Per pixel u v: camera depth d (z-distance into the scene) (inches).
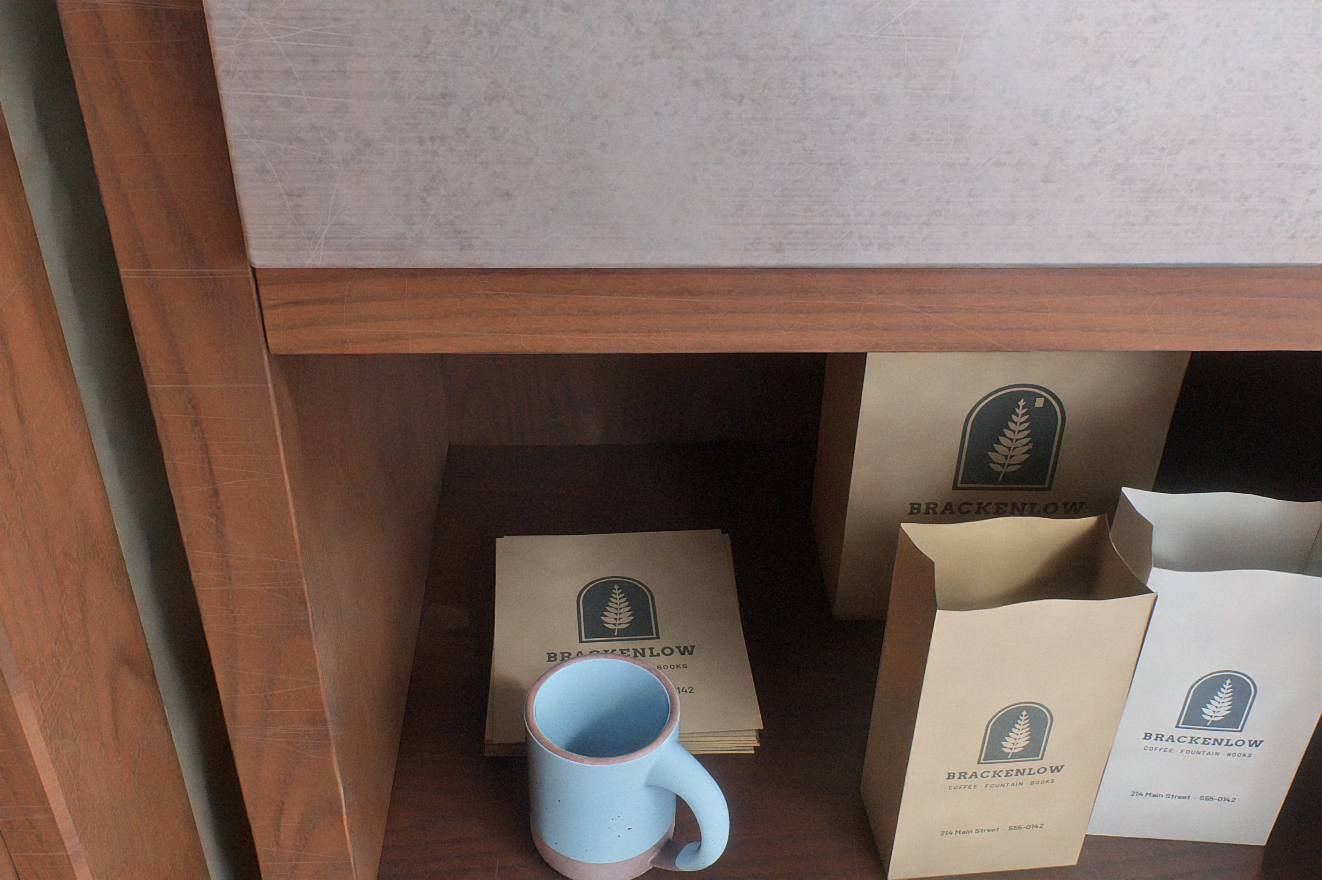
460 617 35.56
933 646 24.86
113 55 13.89
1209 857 29.39
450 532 38.65
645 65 13.27
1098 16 13.18
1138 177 14.18
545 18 12.97
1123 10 13.16
